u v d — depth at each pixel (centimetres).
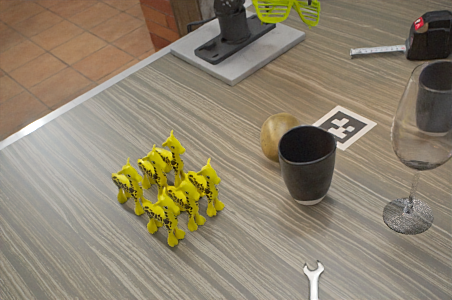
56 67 276.4
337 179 71.6
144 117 89.3
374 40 94.1
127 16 305.0
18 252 71.9
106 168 81.4
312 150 67.8
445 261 59.8
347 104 82.6
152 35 238.6
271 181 73.5
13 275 69.1
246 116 84.9
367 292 58.6
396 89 83.2
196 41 101.5
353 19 100.4
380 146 74.7
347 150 75.3
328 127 79.5
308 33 99.5
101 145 85.7
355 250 62.8
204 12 179.2
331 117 81.0
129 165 65.4
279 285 61.1
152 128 86.7
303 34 97.0
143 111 90.6
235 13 91.1
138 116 89.8
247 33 96.9
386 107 80.5
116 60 271.1
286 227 67.1
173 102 91.0
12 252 72.1
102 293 64.6
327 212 67.8
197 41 101.4
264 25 99.5
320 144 66.3
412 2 101.2
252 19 101.9
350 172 72.1
